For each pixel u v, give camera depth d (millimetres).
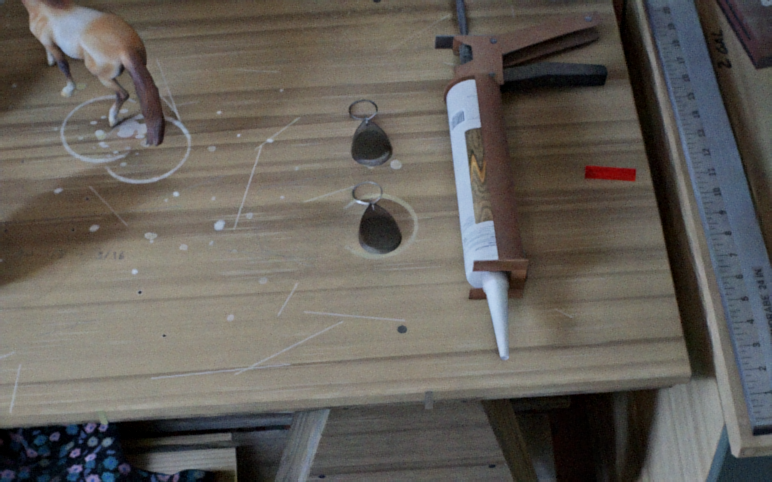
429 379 1266
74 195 1396
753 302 1283
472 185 1318
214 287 1328
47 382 1279
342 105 1446
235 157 1413
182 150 1421
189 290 1328
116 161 1417
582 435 2150
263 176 1399
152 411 1267
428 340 1288
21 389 1276
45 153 1427
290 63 1481
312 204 1377
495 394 1271
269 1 1533
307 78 1468
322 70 1474
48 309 1322
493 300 1265
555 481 1783
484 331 1291
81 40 1342
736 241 1321
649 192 1371
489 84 1386
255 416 1850
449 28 1501
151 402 1263
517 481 1541
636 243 1338
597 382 1263
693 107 1413
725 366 1261
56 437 1821
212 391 1267
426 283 1322
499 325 1252
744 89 1441
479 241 1282
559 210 1363
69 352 1295
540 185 1380
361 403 1272
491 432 1430
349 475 1487
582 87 1448
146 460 1798
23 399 1270
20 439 1807
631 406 1730
